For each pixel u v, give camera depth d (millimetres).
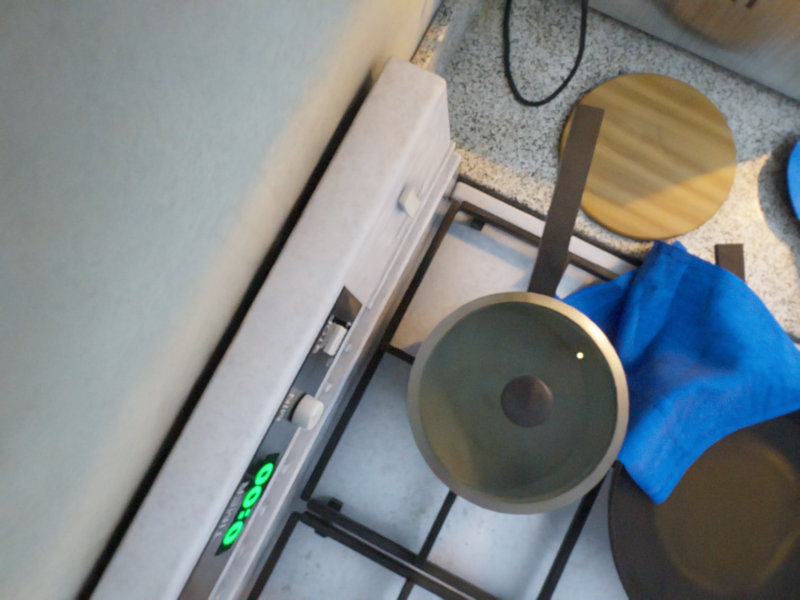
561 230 504
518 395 443
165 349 362
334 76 410
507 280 644
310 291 435
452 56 670
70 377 277
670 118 646
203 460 418
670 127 644
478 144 654
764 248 634
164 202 282
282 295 435
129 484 412
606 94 651
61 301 244
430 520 609
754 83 661
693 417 558
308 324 432
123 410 347
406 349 634
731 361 535
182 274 336
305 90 375
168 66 237
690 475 566
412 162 472
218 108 288
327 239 440
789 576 552
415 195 494
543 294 510
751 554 555
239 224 378
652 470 549
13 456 264
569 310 496
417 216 552
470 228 653
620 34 671
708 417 561
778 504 562
